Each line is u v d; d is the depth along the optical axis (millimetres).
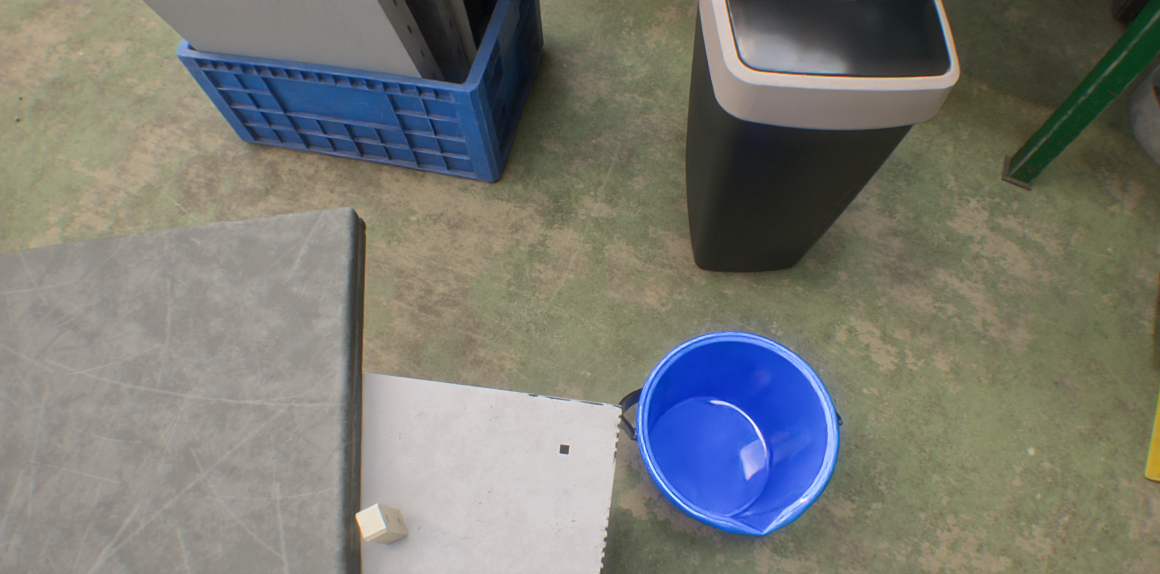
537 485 394
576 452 401
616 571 1029
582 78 1418
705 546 1042
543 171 1325
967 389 1138
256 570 347
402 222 1282
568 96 1399
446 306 1210
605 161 1333
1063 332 1178
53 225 1294
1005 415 1118
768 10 726
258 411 382
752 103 729
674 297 1213
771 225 1022
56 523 355
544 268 1239
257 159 1347
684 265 1239
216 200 1309
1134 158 1336
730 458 1090
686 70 1425
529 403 413
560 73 1425
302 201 1304
